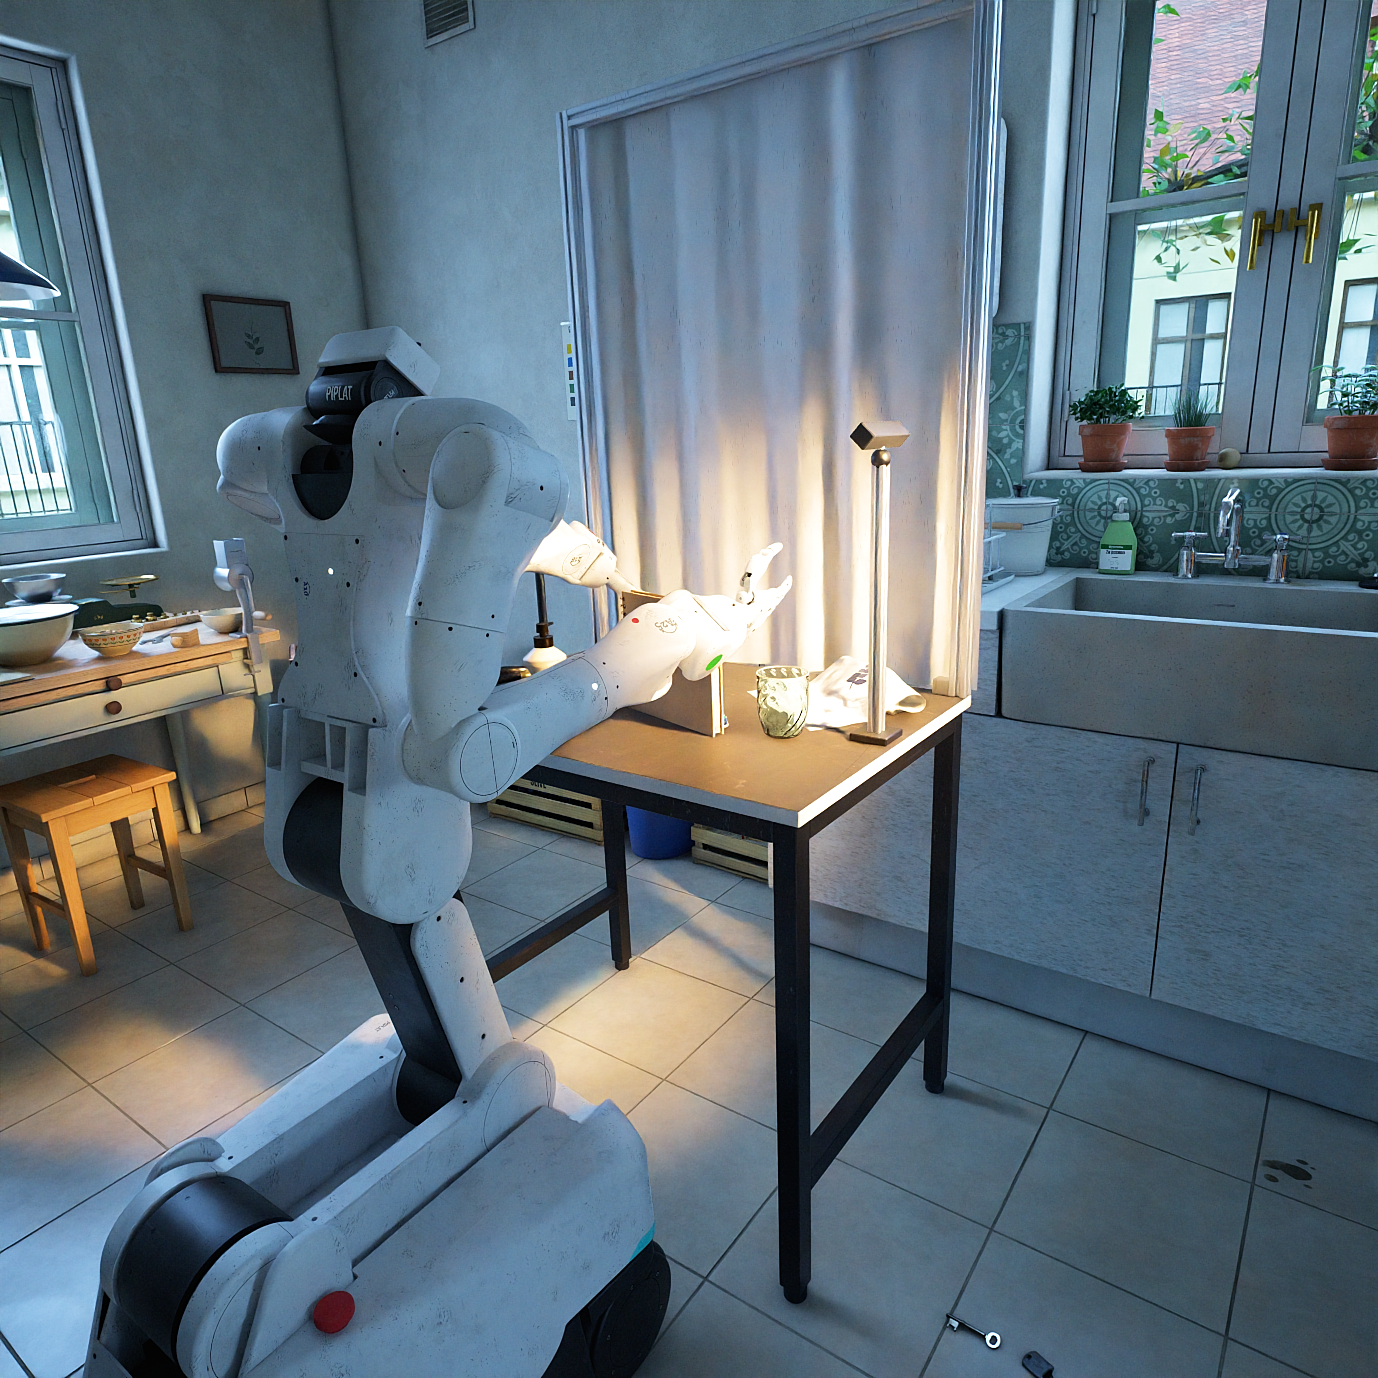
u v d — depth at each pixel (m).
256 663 2.606
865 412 1.616
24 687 2.170
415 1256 1.039
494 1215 1.090
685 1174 1.632
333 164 3.333
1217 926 1.699
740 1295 1.400
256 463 1.062
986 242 1.403
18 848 2.383
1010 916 1.934
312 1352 0.934
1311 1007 1.640
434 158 3.124
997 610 1.782
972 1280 1.410
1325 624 1.834
